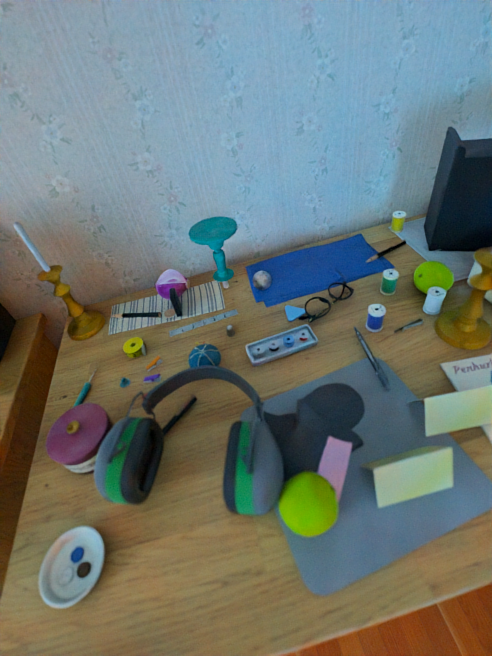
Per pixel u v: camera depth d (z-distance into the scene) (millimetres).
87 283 819
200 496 456
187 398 576
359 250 792
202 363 585
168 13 524
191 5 524
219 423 531
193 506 448
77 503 476
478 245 706
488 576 346
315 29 580
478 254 478
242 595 371
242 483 372
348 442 457
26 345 729
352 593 356
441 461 394
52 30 507
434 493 407
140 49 547
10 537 548
